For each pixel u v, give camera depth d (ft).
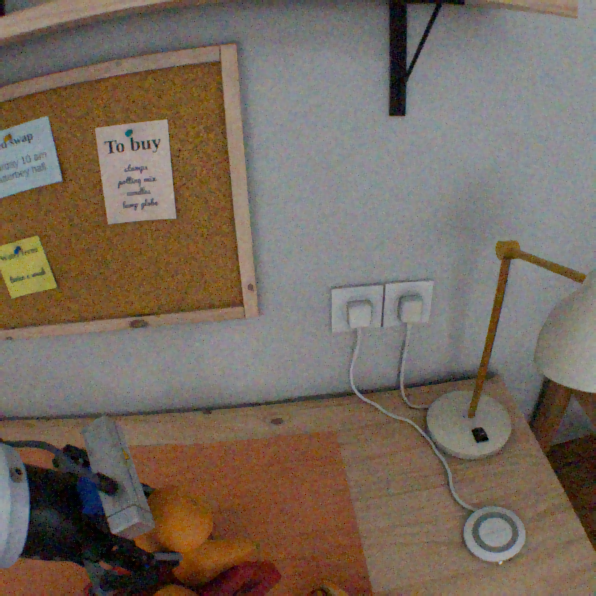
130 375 2.746
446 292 2.692
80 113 1.896
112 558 1.165
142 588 1.139
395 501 2.300
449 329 2.840
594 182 2.406
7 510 0.828
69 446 1.268
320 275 2.538
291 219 2.351
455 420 2.614
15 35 1.140
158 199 2.160
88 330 2.481
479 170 2.312
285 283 2.539
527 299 2.796
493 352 2.993
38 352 2.583
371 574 1.968
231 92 1.935
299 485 2.410
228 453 2.597
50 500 0.975
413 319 2.626
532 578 1.838
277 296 2.576
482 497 2.267
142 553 1.190
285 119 2.082
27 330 2.430
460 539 2.078
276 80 1.980
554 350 1.386
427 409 2.817
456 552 2.020
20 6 1.596
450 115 2.143
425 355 2.926
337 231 2.414
